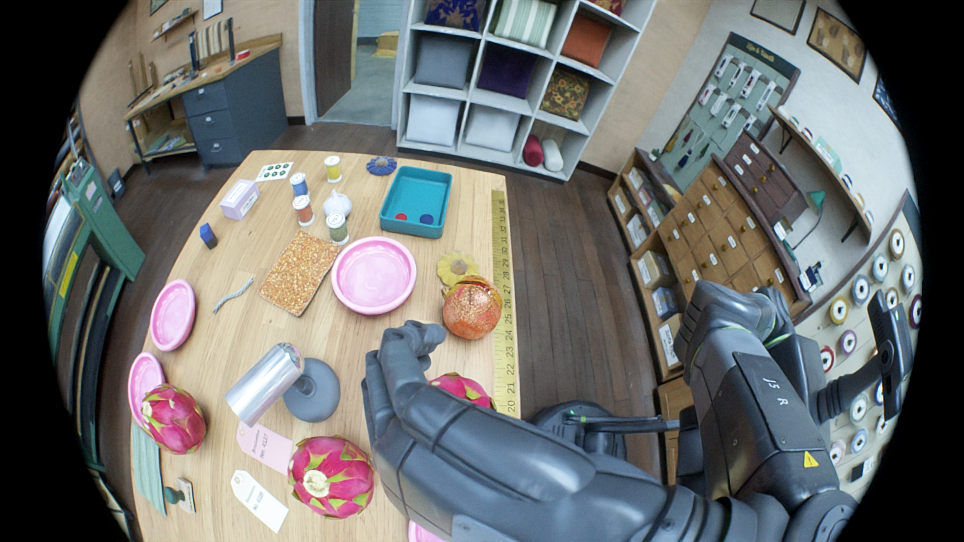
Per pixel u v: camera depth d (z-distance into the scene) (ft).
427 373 1.070
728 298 0.621
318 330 1.036
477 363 1.148
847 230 1.139
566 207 6.954
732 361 0.367
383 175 1.680
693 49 4.227
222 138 4.099
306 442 0.591
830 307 1.428
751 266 2.739
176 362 0.652
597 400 4.139
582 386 4.242
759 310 0.571
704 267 3.689
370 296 1.168
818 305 1.715
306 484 0.444
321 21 4.570
